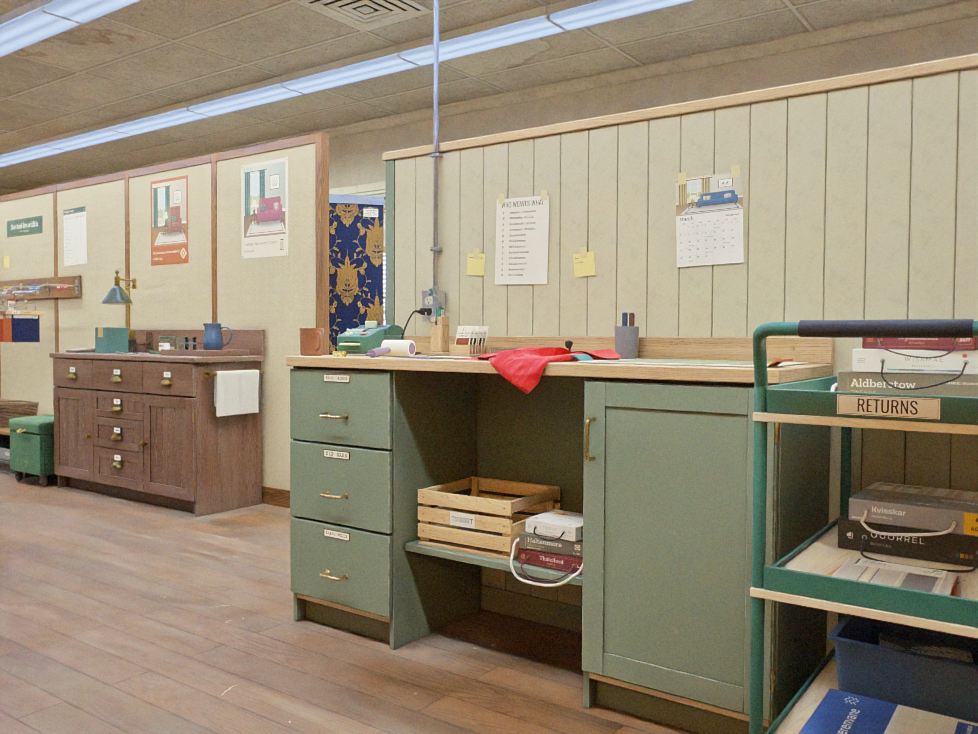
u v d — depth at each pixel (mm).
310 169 4483
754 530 1555
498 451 2835
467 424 2840
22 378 6389
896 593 1415
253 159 4754
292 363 2751
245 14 5268
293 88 6576
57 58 6129
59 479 5235
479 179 2897
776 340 2294
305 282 4526
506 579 2870
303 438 2745
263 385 4748
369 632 2670
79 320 5888
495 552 2447
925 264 2098
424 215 3045
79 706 2162
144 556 3623
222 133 8392
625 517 2069
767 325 1465
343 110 7510
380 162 7855
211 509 4479
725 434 1916
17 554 3645
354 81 6386
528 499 2474
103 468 4902
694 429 1959
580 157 2664
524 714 2129
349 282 4859
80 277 5839
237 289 4863
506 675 2373
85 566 3463
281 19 5349
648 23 5385
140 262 5433
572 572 2268
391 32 5569
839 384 1859
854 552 1818
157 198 5305
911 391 1775
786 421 1513
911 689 1698
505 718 2107
